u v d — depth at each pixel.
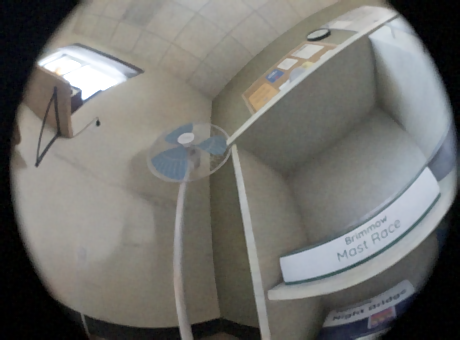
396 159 0.176
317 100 0.257
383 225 0.070
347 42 0.126
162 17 0.799
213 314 0.375
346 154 0.337
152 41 1.071
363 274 0.056
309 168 0.439
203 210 0.806
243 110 1.045
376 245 0.067
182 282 0.249
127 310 0.156
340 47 0.144
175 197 0.713
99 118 0.507
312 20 0.760
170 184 0.737
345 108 0.271
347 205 0.284
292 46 0.870
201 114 1.545
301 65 0.655
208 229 0.744
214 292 0.485
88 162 0.379
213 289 0.495
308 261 0.128
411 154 0.124
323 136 0.354
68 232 0.160
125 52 1.002
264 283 0.140
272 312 0.105
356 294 0.117
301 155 0.414
